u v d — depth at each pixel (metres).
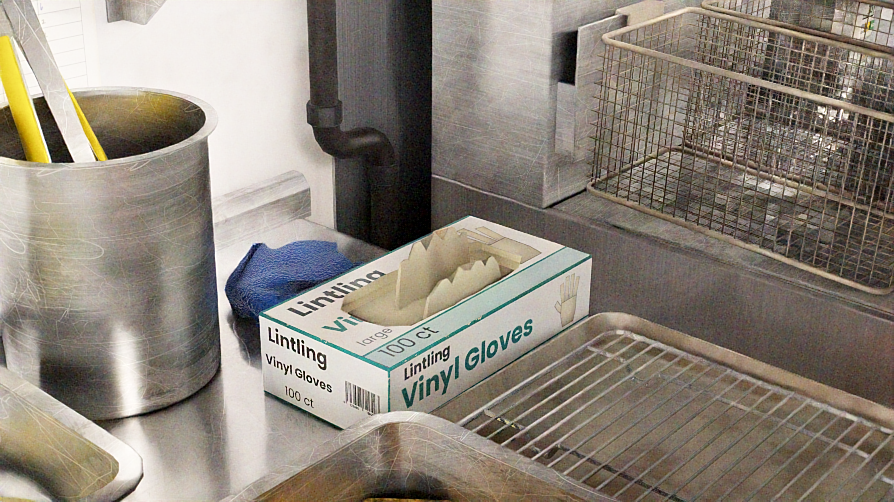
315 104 1.193
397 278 0.980
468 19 1.202
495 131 1.224
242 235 1.178
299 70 1.220
